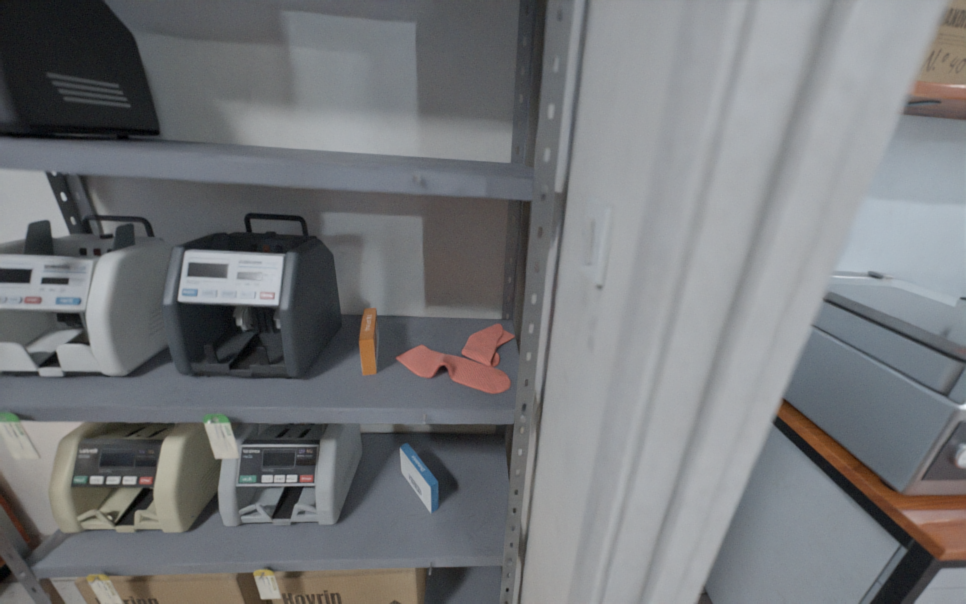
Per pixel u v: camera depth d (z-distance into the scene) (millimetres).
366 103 792
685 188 223
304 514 833
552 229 642
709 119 205
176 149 517
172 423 888
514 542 790
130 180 819
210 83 760
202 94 766
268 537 812
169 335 631
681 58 225
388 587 870
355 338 851
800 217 212
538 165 497
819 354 759
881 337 645
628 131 330
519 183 507
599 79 412
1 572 1136
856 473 670
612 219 356
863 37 179
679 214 229
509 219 897
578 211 484
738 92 195
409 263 935
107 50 601
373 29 743
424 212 889
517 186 509
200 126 788
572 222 512
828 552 788
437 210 889
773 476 935
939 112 807
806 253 234
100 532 798
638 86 312
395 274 944
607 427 333
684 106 222
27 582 739
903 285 1057
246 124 792
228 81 760
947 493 613
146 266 691
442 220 899
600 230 368
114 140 623
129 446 773
